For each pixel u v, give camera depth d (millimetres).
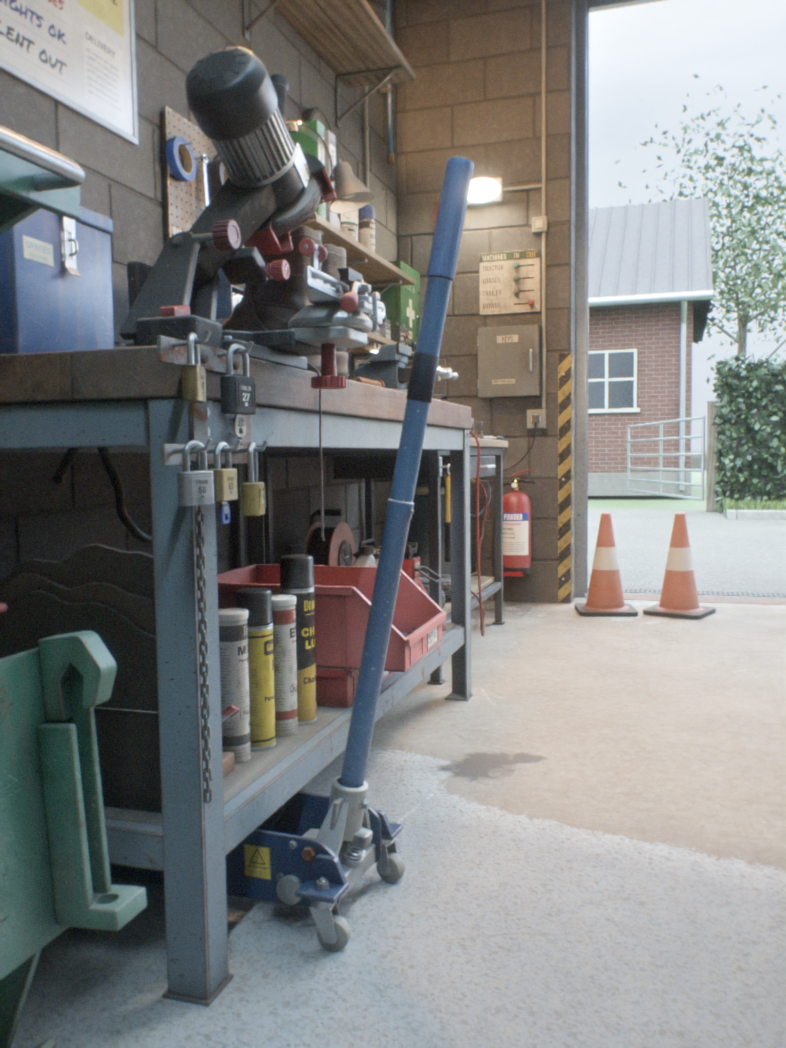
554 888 1487
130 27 2265
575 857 1601
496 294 4319
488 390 4309
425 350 1344
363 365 2188
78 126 2091
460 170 1320
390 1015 1155
